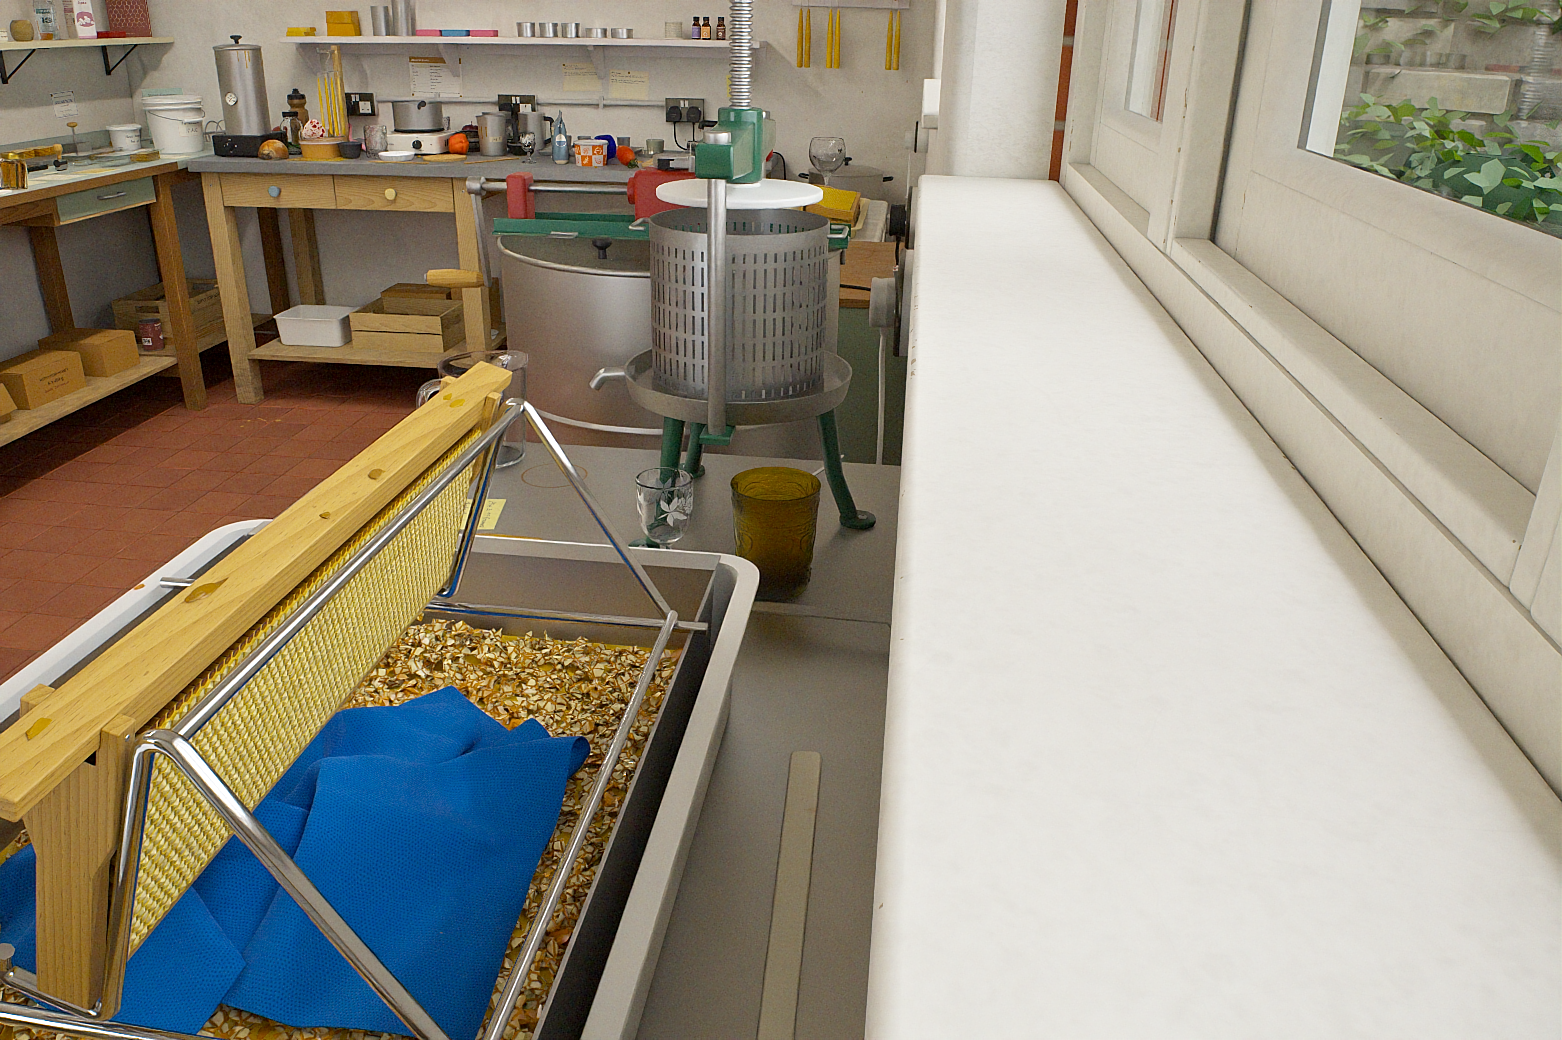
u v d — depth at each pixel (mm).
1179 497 345
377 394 4309
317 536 478
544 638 824
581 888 585
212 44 4274
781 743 802
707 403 1008
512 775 637
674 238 994
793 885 658
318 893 371
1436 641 272
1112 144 898
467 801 623
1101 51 976
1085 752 223
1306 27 503
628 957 466
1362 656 258
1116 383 455
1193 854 195
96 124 4212
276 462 3638
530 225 1632
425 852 577
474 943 541
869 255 2493
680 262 999
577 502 1190
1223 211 581
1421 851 196
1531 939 176
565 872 490
